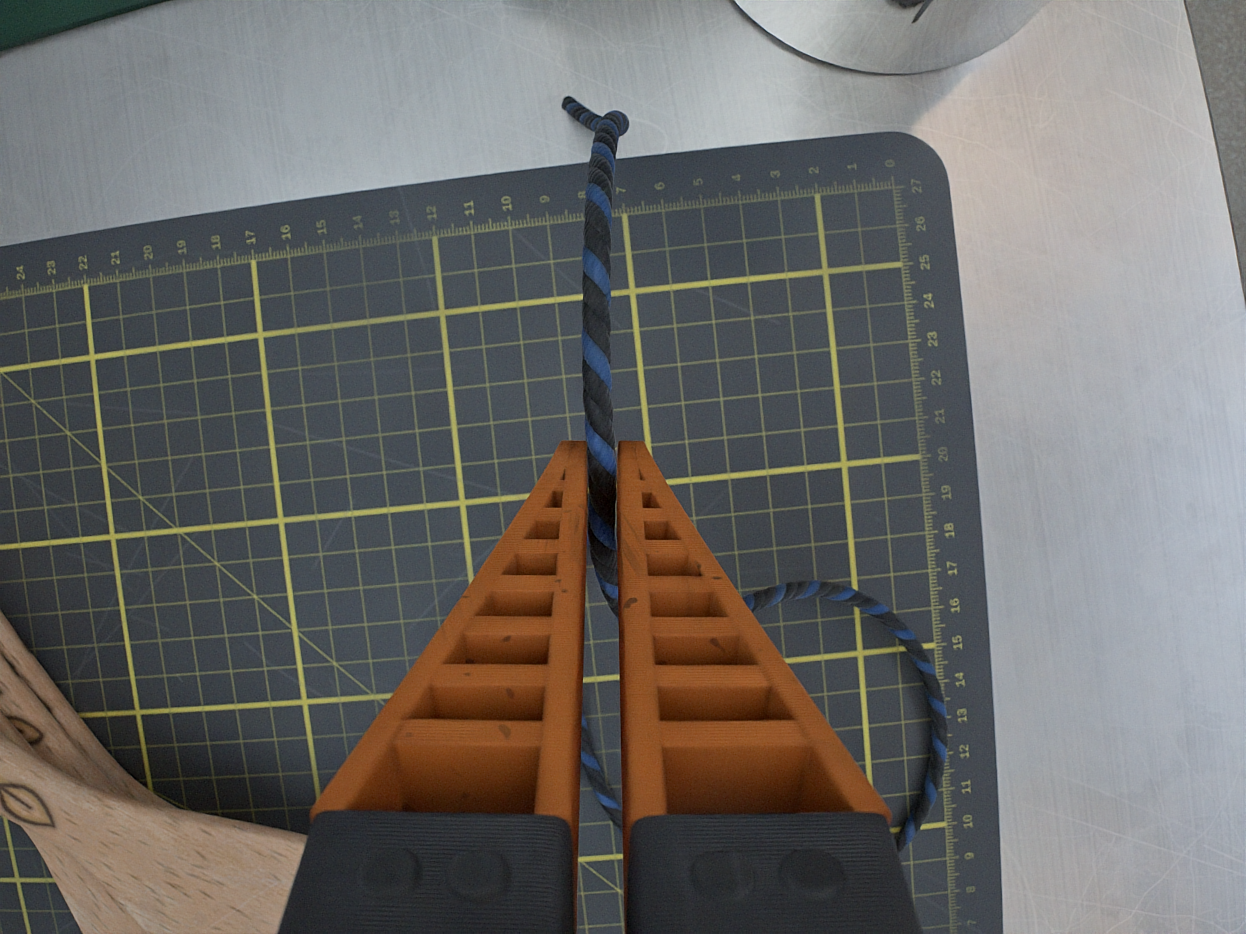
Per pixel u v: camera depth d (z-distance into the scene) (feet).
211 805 0.814
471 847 0.220
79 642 0.812
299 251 0.788
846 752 0.251
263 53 0.790
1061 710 0.789
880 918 0.203
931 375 0.772
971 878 0.790
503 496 0.791
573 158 0.784
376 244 0.785
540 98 0.783
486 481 0.791
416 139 0.788
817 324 0.774
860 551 0.781
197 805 0.814
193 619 0.806
